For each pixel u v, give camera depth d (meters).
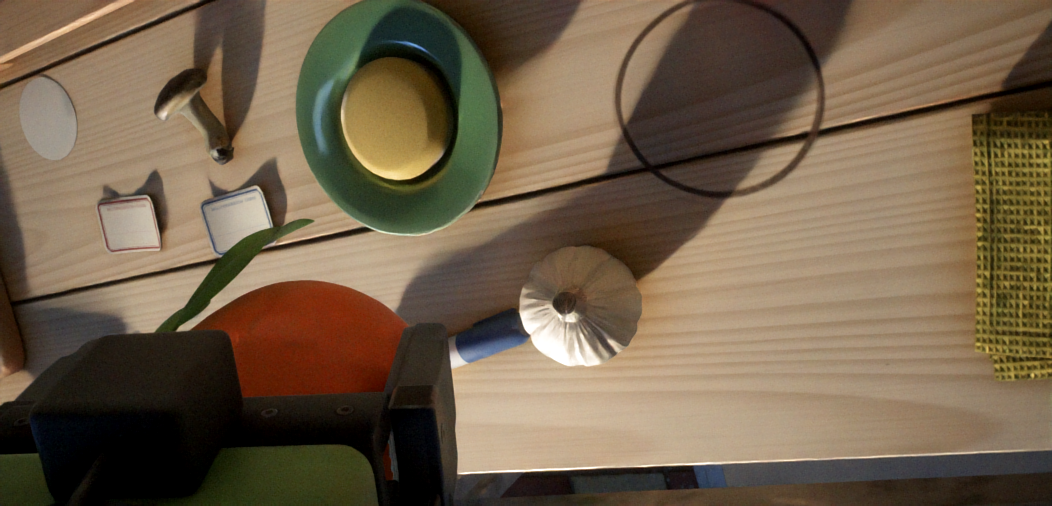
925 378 0.431
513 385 0.539
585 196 0.491
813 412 0.459
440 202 0.513
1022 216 0.384
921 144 0.410
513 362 0.535
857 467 1.022
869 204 0.426
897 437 0.443
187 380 0.197
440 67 0.497
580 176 0.490
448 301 0.547
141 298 0.673
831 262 0.440
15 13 0.628
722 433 0.484
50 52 0.661
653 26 0.454
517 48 0.491
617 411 0.511
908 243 0.422
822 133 0.432
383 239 0.560
